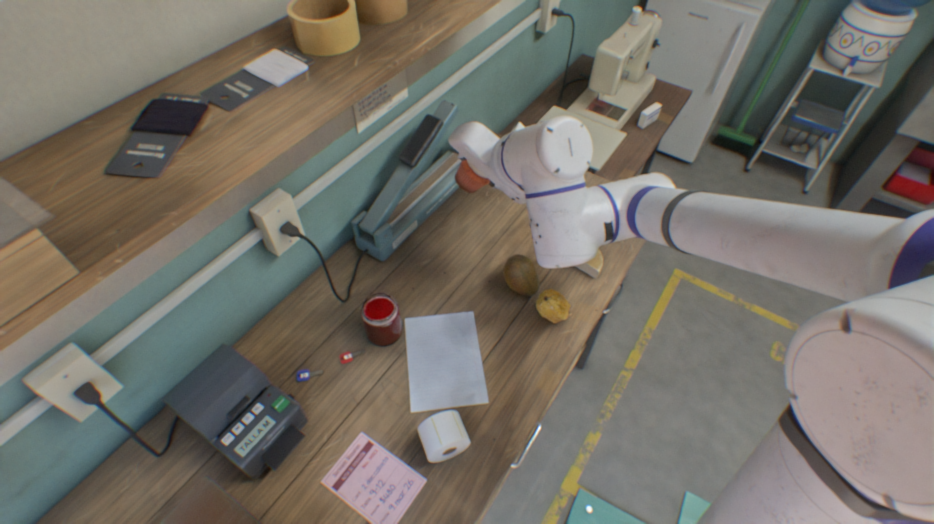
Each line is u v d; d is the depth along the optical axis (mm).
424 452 904
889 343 262
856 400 289
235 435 838
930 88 1913
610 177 1556
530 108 1776
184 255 840
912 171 2331
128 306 794
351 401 961
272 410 867
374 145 1122
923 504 266
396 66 720
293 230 946
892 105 2412
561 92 1693
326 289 1123
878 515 303
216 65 698
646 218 750
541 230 808
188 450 898
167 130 594
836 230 480
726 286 2251
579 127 774
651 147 1652
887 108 2496
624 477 1728
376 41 748
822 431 318
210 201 554
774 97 2753
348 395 968
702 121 2528
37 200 528
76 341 746
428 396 969
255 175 891
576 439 1807
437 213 1278
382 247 1131
